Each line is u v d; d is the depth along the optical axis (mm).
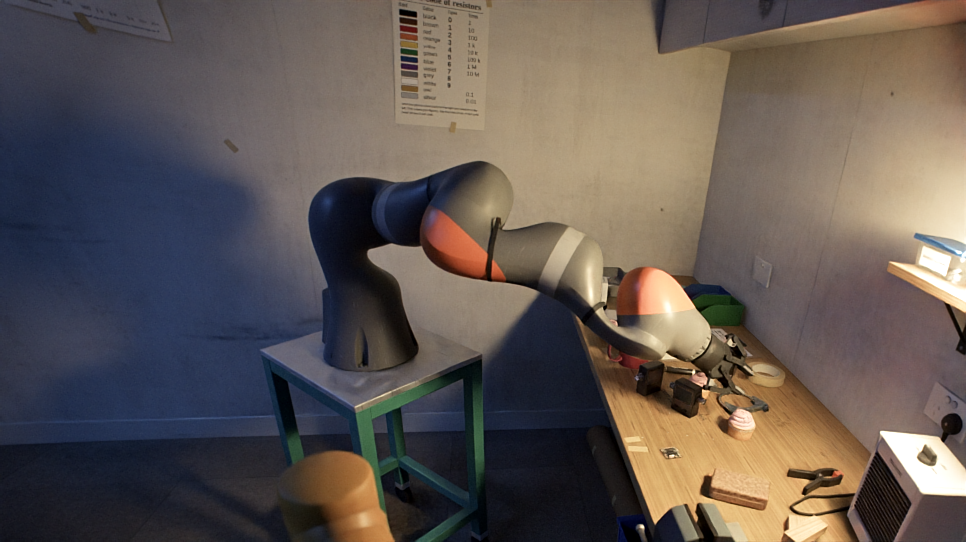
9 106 1429
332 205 1079
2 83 1407
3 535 1516
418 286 2002
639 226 2132
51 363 1754
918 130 1040
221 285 1781
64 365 1766
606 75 1808
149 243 1655
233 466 1908
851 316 1294
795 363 1547
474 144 1806
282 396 1342
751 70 1728
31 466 1763
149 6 1390
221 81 1502
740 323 1866
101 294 1690
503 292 2113
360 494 427
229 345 1890
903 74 1066
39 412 1821
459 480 2066
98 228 1600
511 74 1723
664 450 1117
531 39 1683
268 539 1641
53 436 1863
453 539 1794
